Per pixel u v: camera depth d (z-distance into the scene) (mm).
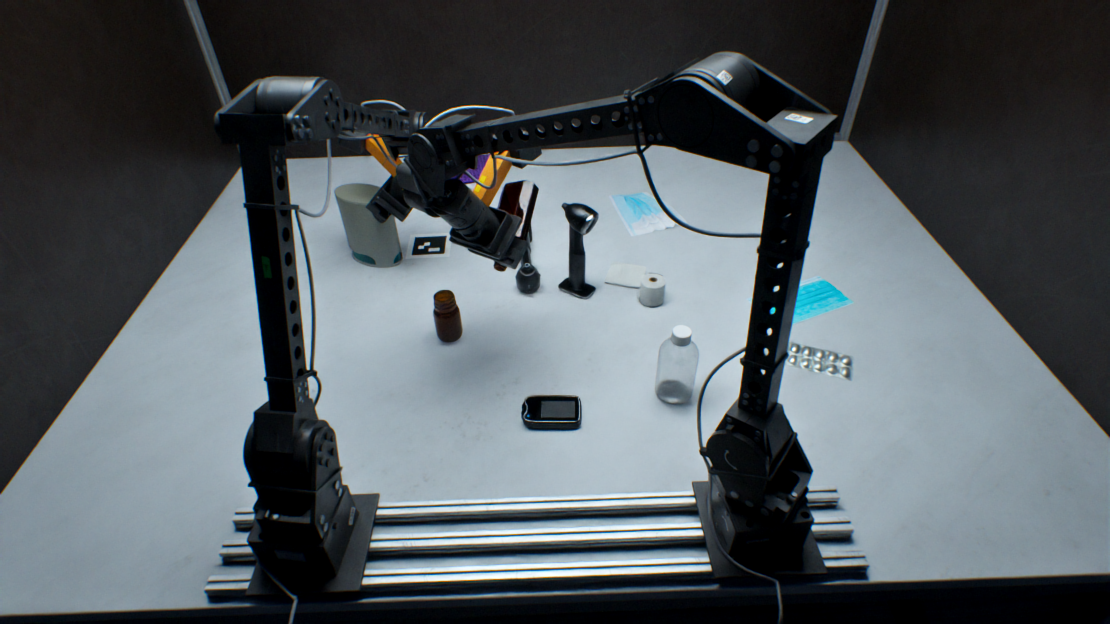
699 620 1647
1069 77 999
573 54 1580
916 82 1403
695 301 1222
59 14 1079
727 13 1528
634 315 1196
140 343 1174
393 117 987
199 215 1495
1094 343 972
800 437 967
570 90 1638
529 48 1568
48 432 1016
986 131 1189
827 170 1604
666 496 872
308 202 1554
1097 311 964
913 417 990
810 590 801
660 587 795
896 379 1053
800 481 758
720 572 780
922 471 914
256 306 1248
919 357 1090
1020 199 1111
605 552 833
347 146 1161
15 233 972
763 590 798
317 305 1245
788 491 780
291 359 708
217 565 834
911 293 1222
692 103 530
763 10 1525
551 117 676
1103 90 940
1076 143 991
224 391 1074
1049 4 1033
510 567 799
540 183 1594
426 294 1262
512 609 835
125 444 993
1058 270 1034
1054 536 832
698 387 1051
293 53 1562
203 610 795
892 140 1508
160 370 1118
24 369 980
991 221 1185
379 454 965
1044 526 844
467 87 1626
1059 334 1037
